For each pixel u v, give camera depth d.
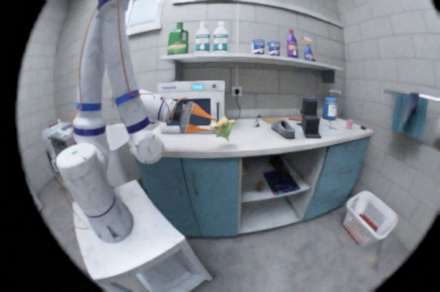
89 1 0.615
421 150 0.342
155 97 0.470
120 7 0.212
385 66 0.750
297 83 1.272
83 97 0.254
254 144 0.696
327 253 0.526
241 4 1.048
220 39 0.906
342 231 0.687
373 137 0.956
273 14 1.105
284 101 1.290
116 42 0.241
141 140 0.323
